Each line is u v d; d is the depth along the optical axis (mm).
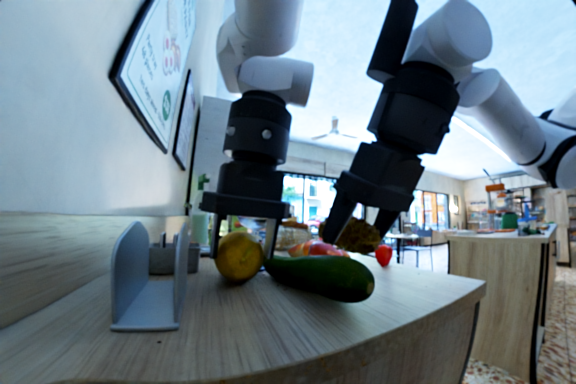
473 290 220
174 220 751
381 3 1638
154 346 113
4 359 66
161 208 696
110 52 237
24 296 94
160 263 276
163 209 726
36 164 137
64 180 191
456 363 202
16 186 114
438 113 168
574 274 1849
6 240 84
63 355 74
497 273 987
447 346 191
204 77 1467
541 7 1129
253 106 222
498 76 163
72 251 165
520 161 205
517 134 182
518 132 180
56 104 152
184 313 169
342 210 214
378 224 277
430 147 179
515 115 170
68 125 184
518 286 837
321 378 120
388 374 148
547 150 172
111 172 320
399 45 173
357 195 197
